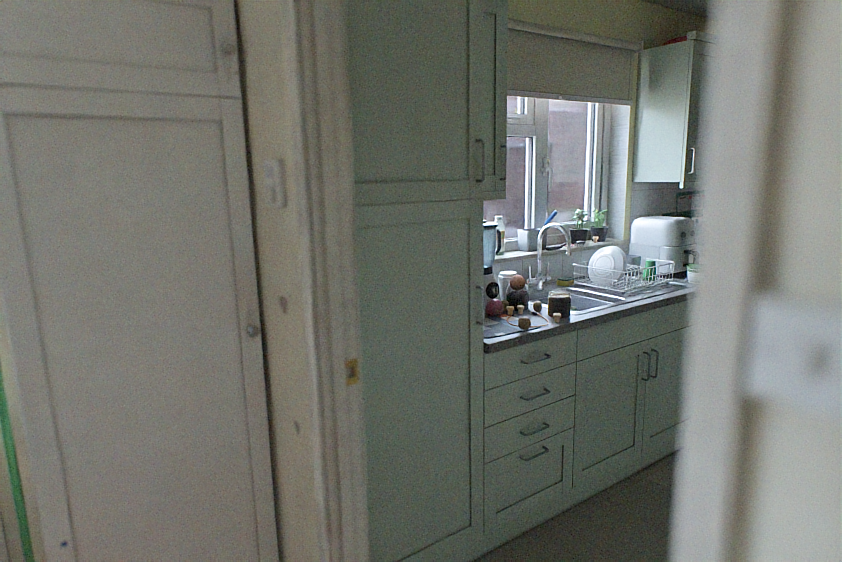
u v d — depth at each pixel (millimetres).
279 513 1800
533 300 2625
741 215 487
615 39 2877
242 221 1578
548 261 2899
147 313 1477
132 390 1484
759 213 481
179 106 1441
